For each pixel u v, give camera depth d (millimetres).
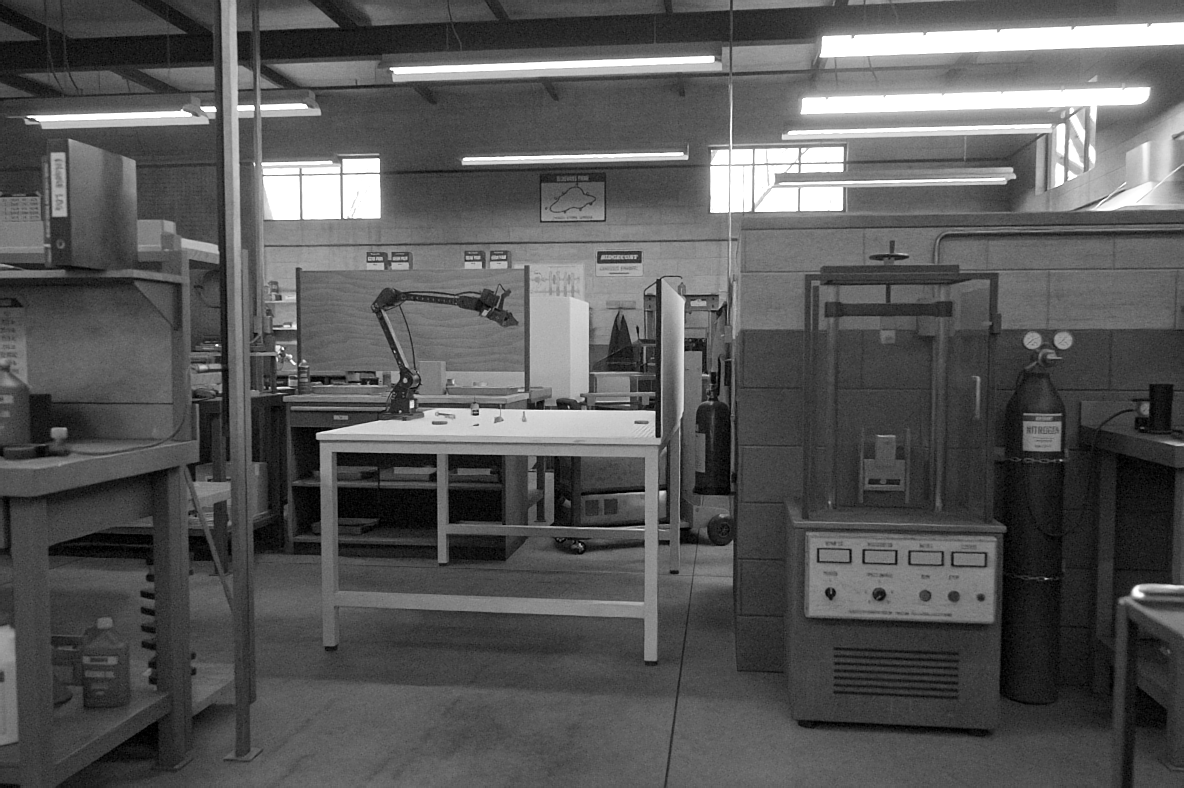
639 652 3663
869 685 2878
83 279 2468
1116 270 3214
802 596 2891
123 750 2761
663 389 3470
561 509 5680
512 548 5415
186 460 2607
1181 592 1612
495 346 5810
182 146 12079
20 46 9334
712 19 8490
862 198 11068
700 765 2667
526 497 5743
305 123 11860
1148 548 3251
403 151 11723
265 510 5491
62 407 2704
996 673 2831
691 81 11147
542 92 11467
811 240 3335
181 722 2664
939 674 2850
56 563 5171
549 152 9957
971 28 5547
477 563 5186
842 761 2694
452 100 11611
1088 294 3230
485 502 5792
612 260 11471
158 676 2628
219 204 2632
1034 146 10019
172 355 2613
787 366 3369
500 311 4208
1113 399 3238
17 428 2419
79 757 2248
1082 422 3240
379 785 2541
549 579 4827
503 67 6930
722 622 4068
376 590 4601
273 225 11985
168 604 2612
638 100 11329
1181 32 5419
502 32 8732
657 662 3521
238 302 2653
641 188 11382
